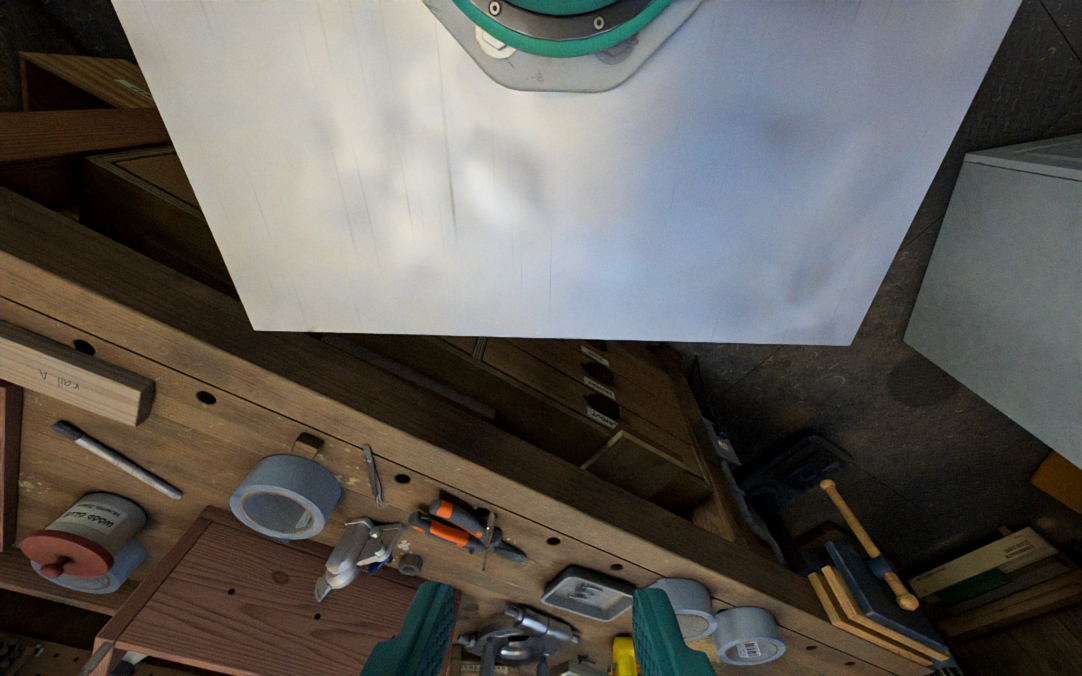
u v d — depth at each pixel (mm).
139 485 532
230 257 341
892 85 268
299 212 320
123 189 582
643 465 849
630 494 639
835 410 1596
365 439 478
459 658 756
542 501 535
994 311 1079
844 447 1705
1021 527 1977
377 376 511
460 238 329
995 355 1094
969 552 2097
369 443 482
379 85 273
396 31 257
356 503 544
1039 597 1946
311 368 462
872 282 343
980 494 1851
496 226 323
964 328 1173
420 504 543
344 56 265
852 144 287
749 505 1825
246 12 254
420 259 339
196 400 450
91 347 427
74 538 485
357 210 318
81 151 559
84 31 988
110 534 517
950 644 2229
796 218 316
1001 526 1973
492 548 574
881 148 288
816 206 311
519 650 737
